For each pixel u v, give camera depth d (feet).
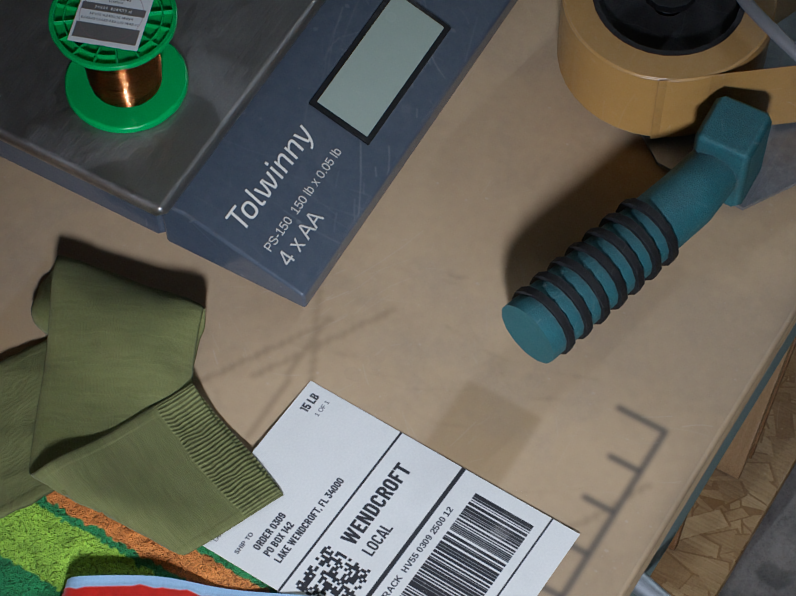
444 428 3.350
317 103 3.460
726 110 3.422
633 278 3.351
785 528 6.404
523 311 3.278
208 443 3.311
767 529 6.401
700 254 3.499
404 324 3.434
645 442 3.342
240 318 3.435
